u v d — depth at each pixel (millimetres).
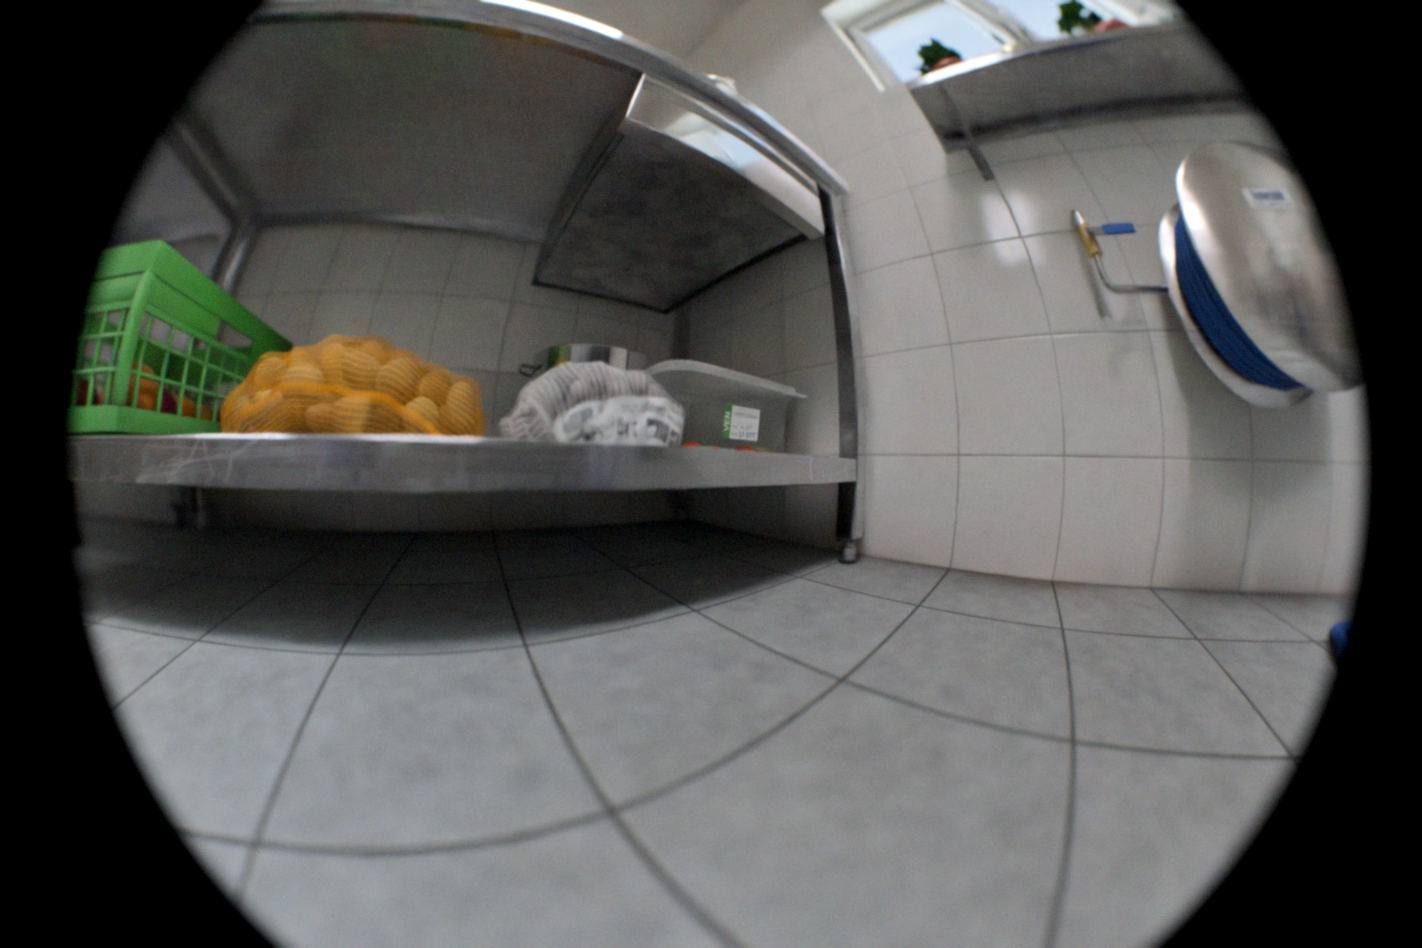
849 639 296
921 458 537
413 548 457
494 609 312
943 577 445
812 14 467
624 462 291
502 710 157
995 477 427
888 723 163
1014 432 399
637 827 91
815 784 121
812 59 561
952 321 471
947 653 234
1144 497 204
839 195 589
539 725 154
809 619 352
